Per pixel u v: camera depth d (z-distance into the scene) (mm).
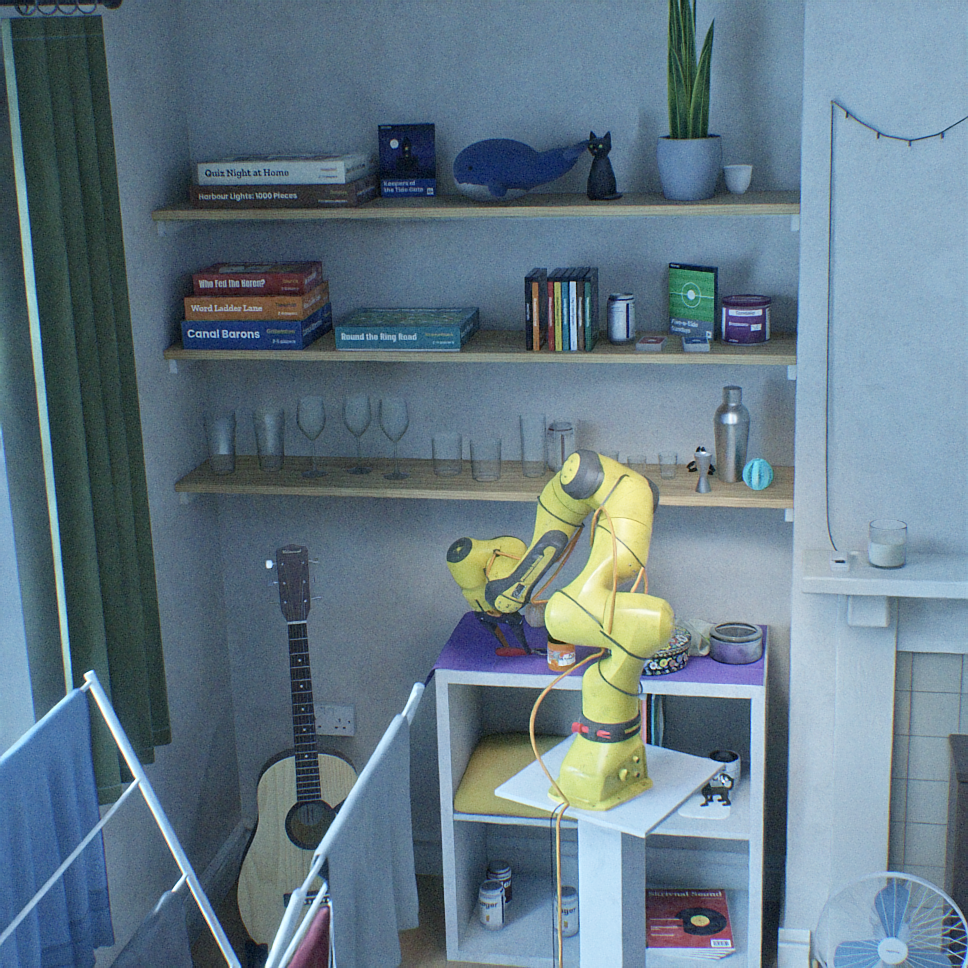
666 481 3886
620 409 4024
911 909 3834
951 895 3604
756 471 3757
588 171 3881
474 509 4175
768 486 3816
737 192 3746
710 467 3919
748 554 4058
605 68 3808
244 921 3889
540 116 3869
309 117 3984
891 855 3807
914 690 3687
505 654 3900
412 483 3946
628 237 3904
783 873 4188
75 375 3042
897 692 3696
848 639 3648
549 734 4304
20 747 2307
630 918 3327
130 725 3321
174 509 4030
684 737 4227
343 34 3912
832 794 3759
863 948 3554
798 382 3565
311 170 3749
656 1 3744
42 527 3335
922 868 3800
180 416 4054
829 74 3377
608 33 3785
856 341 3515
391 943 2257
